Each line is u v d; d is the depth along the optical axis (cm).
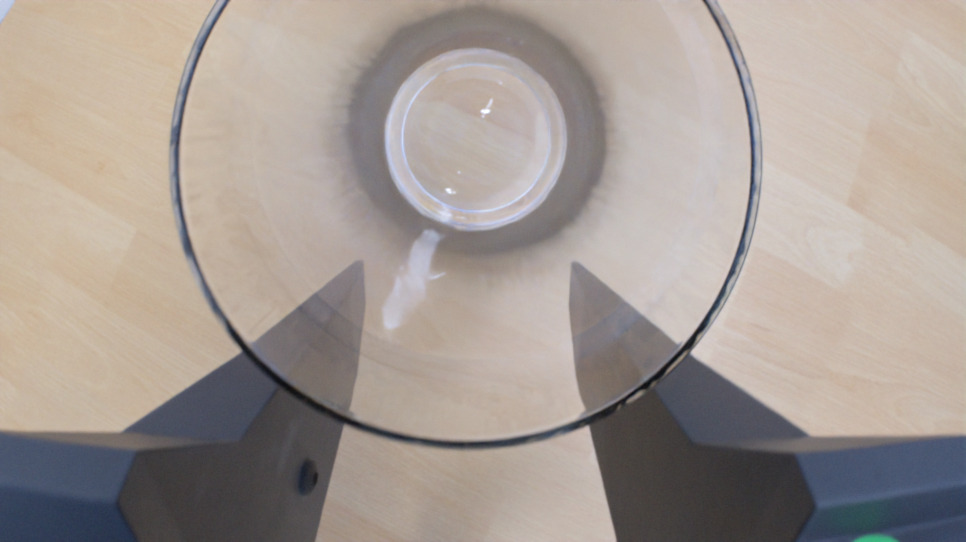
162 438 6.7
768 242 27.6
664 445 8.2
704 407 8.0
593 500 26.2
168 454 5.7
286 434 8.7
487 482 26.4
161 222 28.3
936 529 5.1
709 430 7.6
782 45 29.0
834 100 28.6
